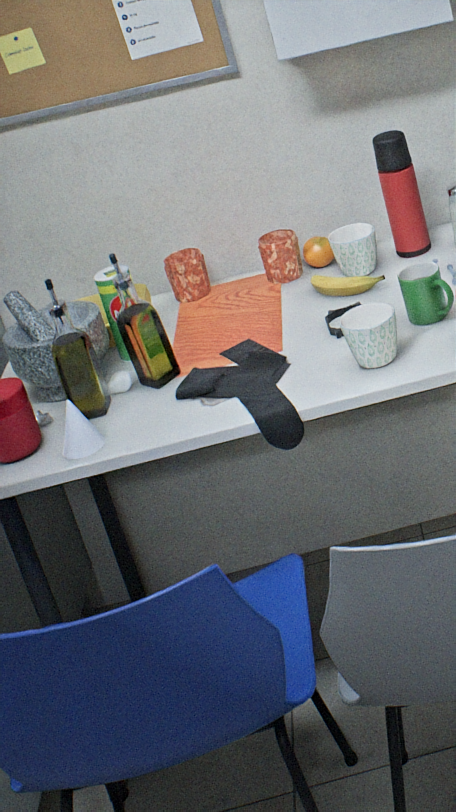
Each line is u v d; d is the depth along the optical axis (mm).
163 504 2785
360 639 1608
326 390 2051
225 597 1581
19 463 2027
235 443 2763
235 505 2815
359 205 2625
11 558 2300
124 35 2419
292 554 2102
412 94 2564
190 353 2290
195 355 2277
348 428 2795
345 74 2528
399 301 2325
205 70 2466
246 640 1617
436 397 2804
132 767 1656
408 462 2848
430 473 2867
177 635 1569
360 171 2601
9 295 2231
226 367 2203
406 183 2455
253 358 2173
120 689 1578
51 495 2629
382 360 2077
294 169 2577
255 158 2556
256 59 2489
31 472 1991
